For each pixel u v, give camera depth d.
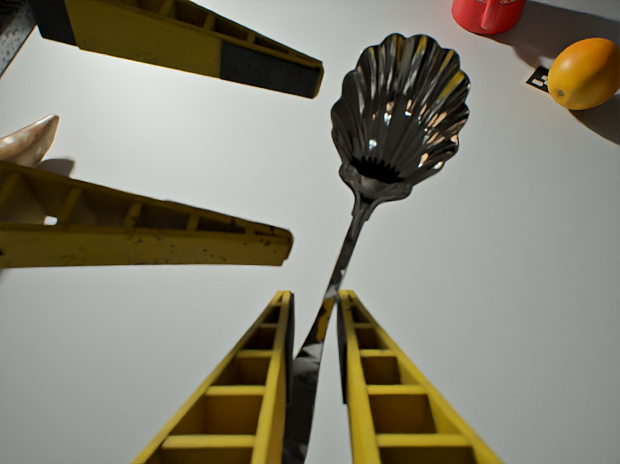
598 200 0.428
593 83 0.431
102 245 0.113
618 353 0.364
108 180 0.480
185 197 0.463
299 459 0.133
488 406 0.353
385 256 0.417
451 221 0.429
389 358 0.098
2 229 0.103
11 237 0.106
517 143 0.465
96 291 0.422
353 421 0.088
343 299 0.129
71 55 0.576
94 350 0.396
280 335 0.107
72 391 0.381
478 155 0.461
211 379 0.088
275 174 0.468
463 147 0.467
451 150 0.147
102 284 0.425
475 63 0.520
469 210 0.433
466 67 0.518
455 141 0.146
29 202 0.117
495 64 0.517
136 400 0.374
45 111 0.533
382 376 0.099
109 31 0.152
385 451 0.071
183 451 0.071
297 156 0.477
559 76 0.447
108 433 0.363
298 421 0.132
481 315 0.386
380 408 0.085
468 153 0.463
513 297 0.391
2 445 0.365
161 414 0.367
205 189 0.466
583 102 0.447
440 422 0.080
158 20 0.146
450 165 0.458
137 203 0.114
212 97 0.525
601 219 0.419
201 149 0.491
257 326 0.112
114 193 0.114
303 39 0.559
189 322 0.401
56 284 0.428
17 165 0.111
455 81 0.150
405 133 0.158
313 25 0.569
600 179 0.439
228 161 0.480
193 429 0.081
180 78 0.543
